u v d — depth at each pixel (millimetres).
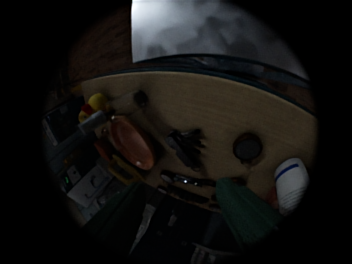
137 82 166
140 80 161
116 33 901
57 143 1126
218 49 113
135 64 1100
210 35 105
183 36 120
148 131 219
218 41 106
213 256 210
